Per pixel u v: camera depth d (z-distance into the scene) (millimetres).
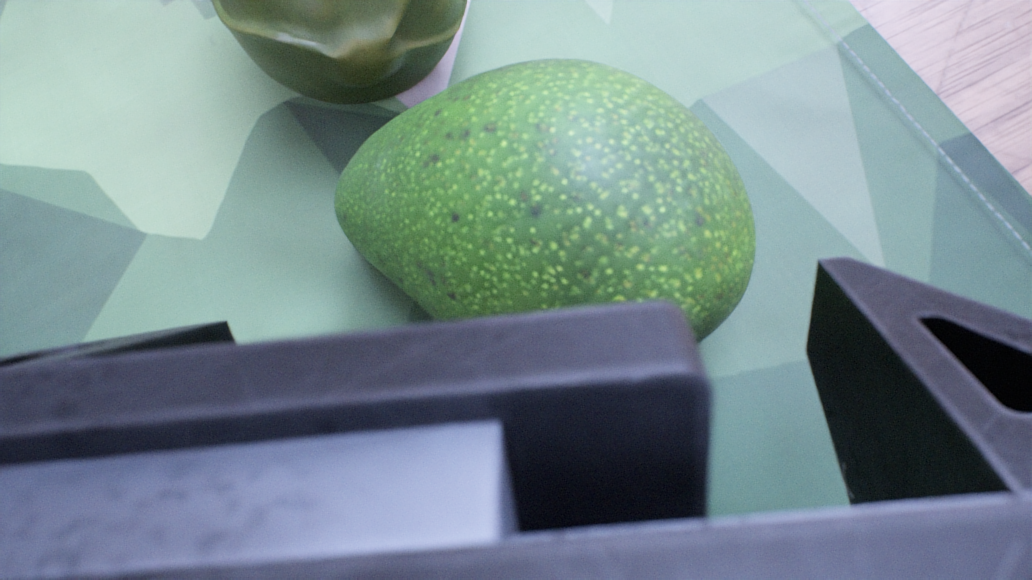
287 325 163
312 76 149
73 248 178
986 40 175
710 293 107
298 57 144
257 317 165
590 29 186
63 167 188
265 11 140
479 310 115
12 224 183
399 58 149
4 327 172
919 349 75
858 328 84
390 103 184
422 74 165
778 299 153
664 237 101
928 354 74
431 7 148
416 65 157
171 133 188
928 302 82
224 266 171
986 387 78
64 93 198
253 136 185
